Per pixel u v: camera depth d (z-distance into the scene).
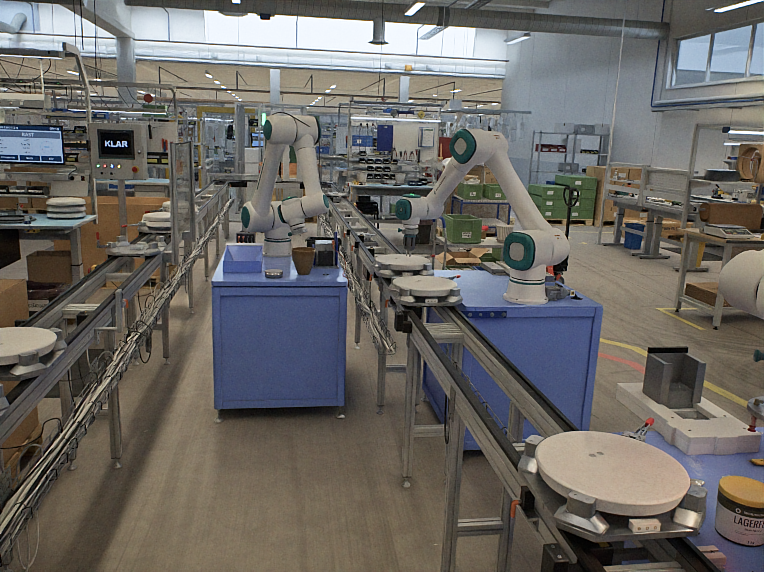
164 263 4.750
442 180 3.878
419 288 3.283
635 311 7.019
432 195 3.965
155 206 7.018
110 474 3.352
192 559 2.717
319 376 4.039
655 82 13.989
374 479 3.401
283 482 3.339
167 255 4.618
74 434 2.356
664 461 1.520
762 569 1.484
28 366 2.156
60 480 3.278
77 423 2.422
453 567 2.501
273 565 2.699
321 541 2.869
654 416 2.194
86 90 5.663
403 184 10.949
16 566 2.633
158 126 10.249
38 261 5.650
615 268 9.391
